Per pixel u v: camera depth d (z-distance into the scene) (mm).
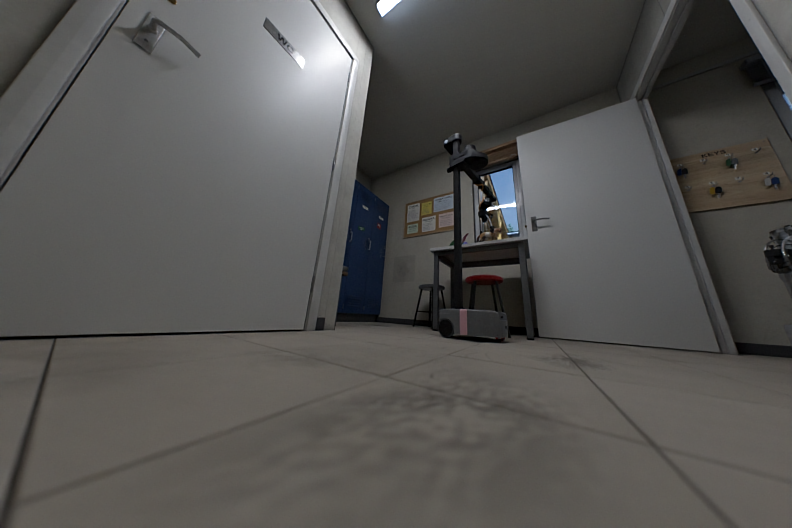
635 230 1571
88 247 580
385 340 906
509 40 1824
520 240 1574
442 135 2814
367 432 197
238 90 938
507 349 856
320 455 162
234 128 910
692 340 1303
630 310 1473
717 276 1480
